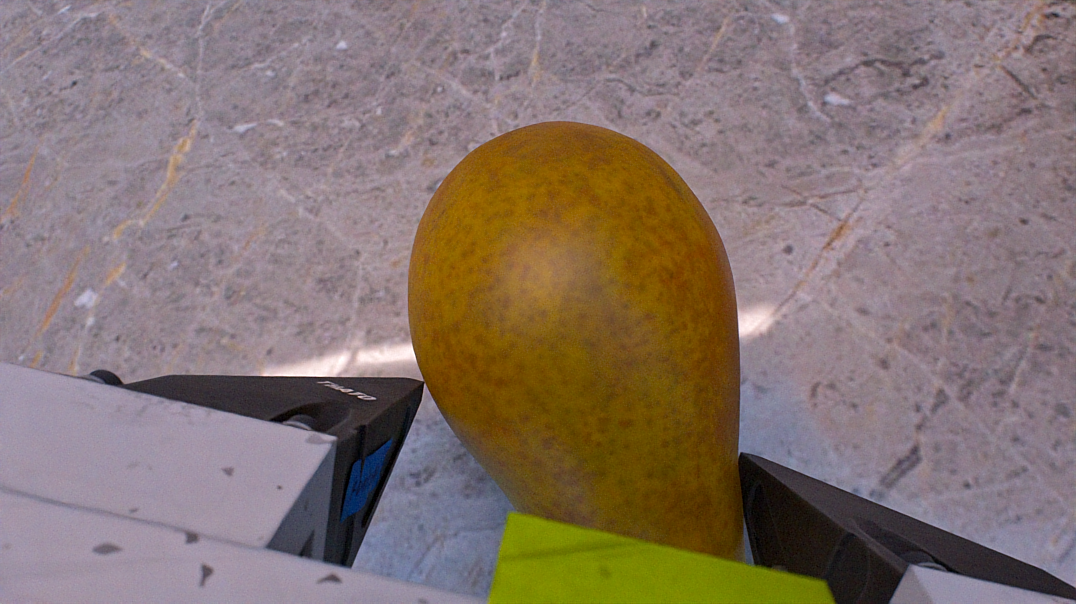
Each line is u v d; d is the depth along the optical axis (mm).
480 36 214
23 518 58
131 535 59
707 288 120
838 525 99
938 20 200
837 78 198
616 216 115
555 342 111
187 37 226
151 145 215
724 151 196
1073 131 187
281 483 71
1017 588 80
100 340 199
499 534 173
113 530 59
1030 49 195
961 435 168
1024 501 163
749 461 140
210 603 55
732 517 125
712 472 121
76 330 200
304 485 71
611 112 203
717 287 123
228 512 66
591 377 112
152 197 210
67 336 200
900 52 199
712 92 201
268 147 211
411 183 203
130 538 59
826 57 201
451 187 130
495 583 50
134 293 202
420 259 129
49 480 65
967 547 102
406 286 194
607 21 211
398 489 178
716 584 54
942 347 175
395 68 214
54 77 227
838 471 169
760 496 132
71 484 65
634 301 112
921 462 168
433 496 177
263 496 69
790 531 114
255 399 96
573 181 118
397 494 178
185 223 206
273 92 216
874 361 175
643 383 113
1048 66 193
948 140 190
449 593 61
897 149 191
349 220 201
